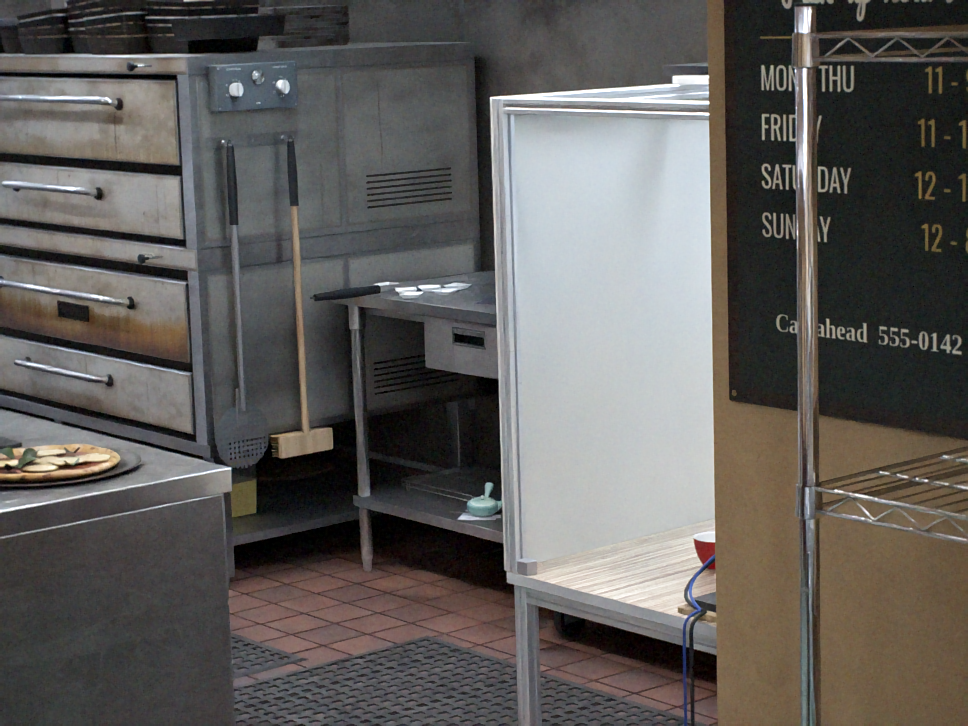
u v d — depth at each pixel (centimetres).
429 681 602.9
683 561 440.2
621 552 448.7
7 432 487.8
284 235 702.1
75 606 424.8
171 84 680.0
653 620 407.2
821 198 325.9
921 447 319.2
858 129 318.9
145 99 692.4
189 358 692.7
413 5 777.2
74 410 759.5
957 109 305.1
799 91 257.8
